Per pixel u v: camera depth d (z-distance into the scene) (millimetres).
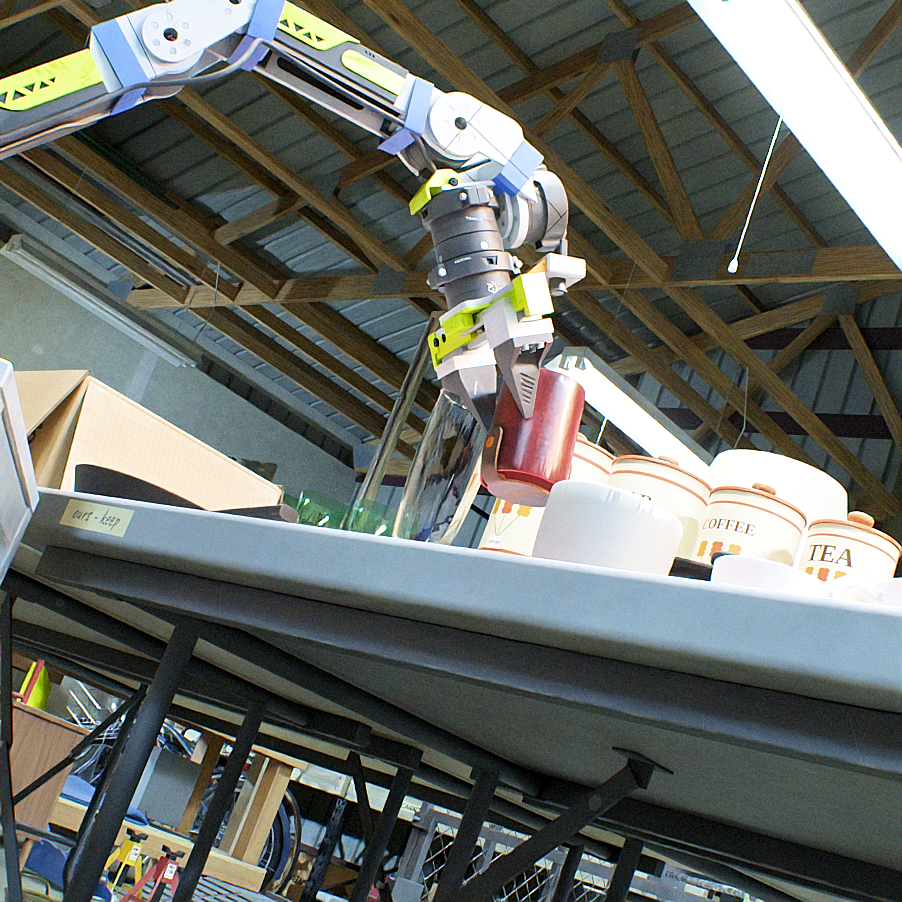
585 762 1372
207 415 10074
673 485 1577
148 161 8540
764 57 3401
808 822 1205
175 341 7555
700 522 1600
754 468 1842
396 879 4137
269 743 3163
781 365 8777
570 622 795
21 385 1608
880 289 8525
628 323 9494
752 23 3253
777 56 3334
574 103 7093
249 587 1067
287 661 1356
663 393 9423
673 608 752
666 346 9493
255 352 9158
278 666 1349
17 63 7884
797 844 1397
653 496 1573
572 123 7853
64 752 4569
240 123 8141
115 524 1158
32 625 2552
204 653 1775
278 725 2158
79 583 1230
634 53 6994
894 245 3951
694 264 5994
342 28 5128
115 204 7746
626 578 783
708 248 5982
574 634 794
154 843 5830
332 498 10940
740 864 1549
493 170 1194
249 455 10356
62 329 9216
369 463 10999
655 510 1020
